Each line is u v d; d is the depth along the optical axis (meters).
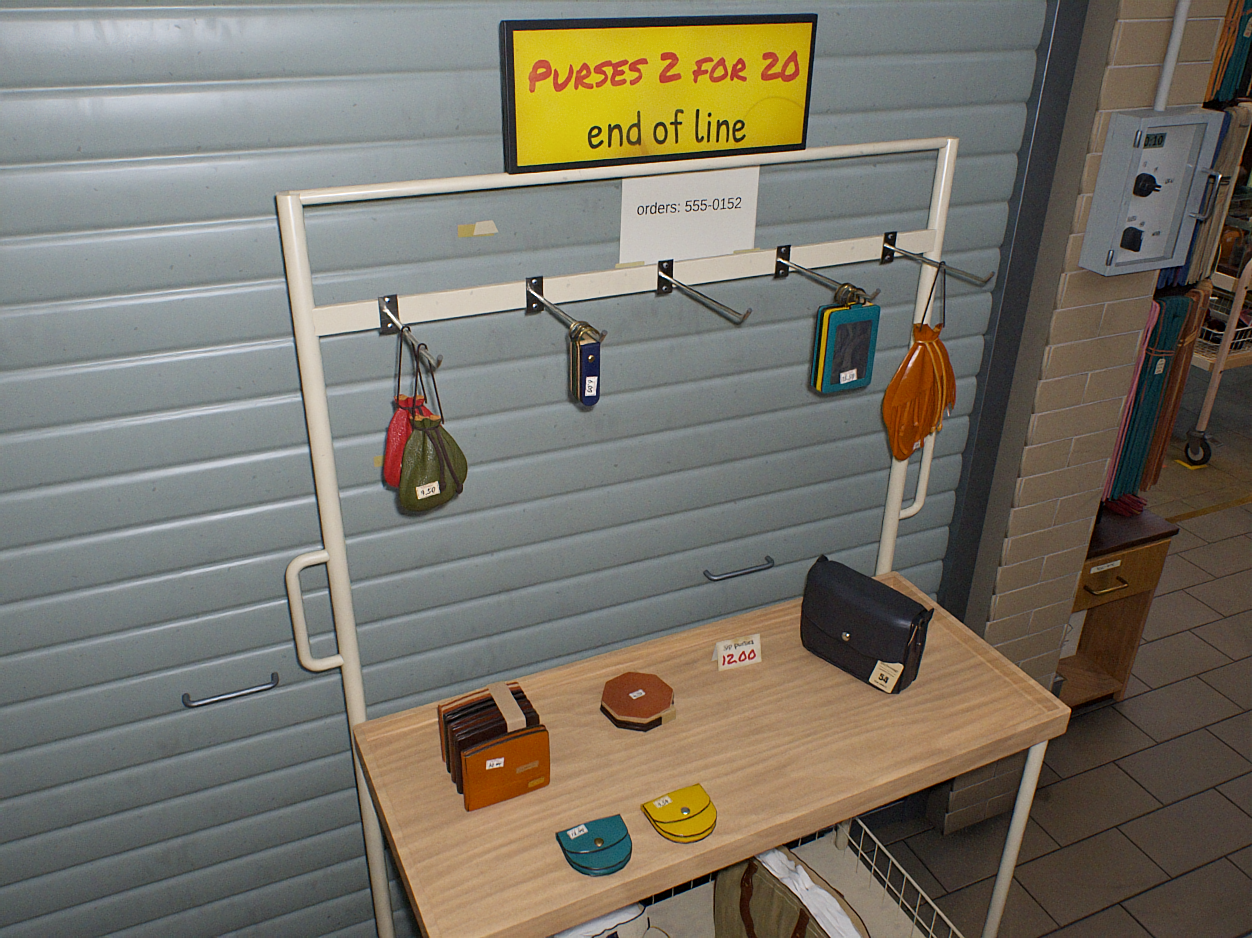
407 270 1.346
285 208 1.084
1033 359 1.797
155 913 1.620
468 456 1.496
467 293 1.213
